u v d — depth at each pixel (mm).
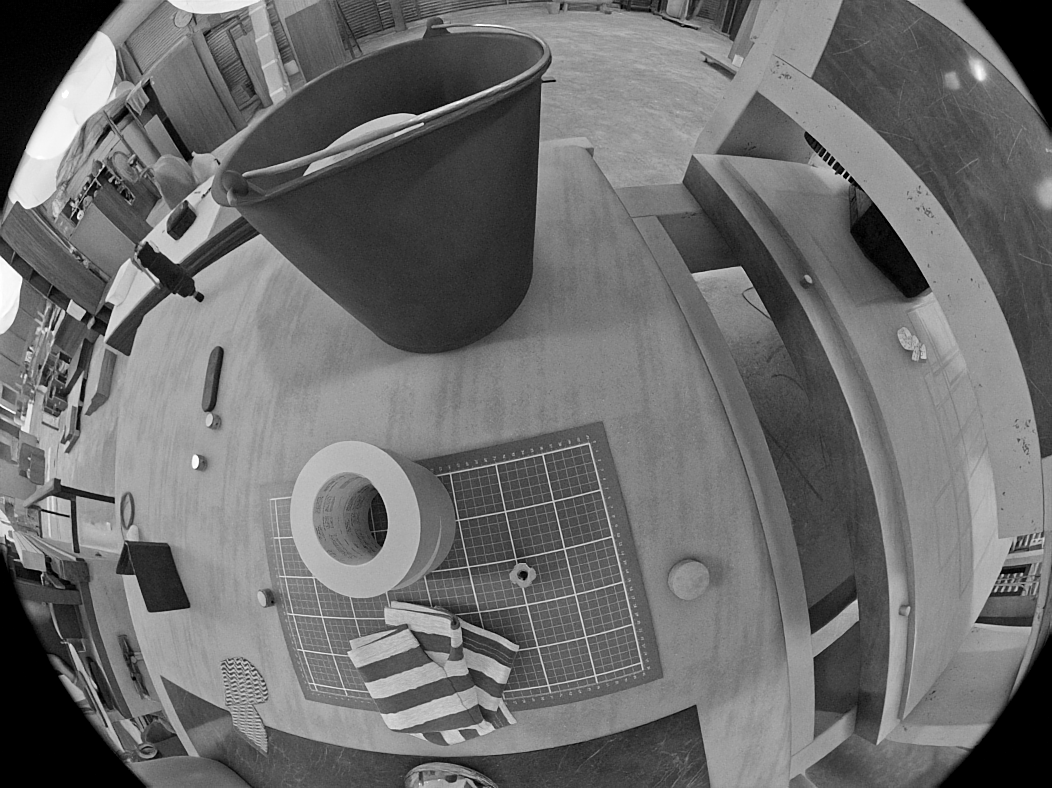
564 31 3255
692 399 353
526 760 209
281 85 2627
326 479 232
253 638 245
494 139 167
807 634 315
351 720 218
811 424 1220
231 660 221
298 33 2227
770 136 536
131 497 289
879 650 233
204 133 2457
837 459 391
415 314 282
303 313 406
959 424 312
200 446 336
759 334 1377
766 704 215
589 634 269
